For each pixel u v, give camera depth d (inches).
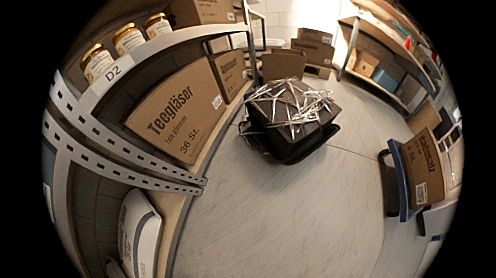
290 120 11.09
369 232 7.48
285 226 12.35
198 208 15.11
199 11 4.18
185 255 10.55
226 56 13.94
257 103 14.27
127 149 4.44
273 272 8.66
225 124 19.06
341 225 10.31
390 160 12.06
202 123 14.72
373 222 8.09
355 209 10.80
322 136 18.42
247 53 33.75
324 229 10.83
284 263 9.29
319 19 16.54
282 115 12.66
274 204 14.24
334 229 10.35
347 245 8.08
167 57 12.49
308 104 13.03
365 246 6.32
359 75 22.94
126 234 5.13
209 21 6.70
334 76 34.13
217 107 17.16
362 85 30.66
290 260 9.40
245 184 16.37
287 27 28.61
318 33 16.56
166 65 13.67
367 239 6.92
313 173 15.52
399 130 14.48
